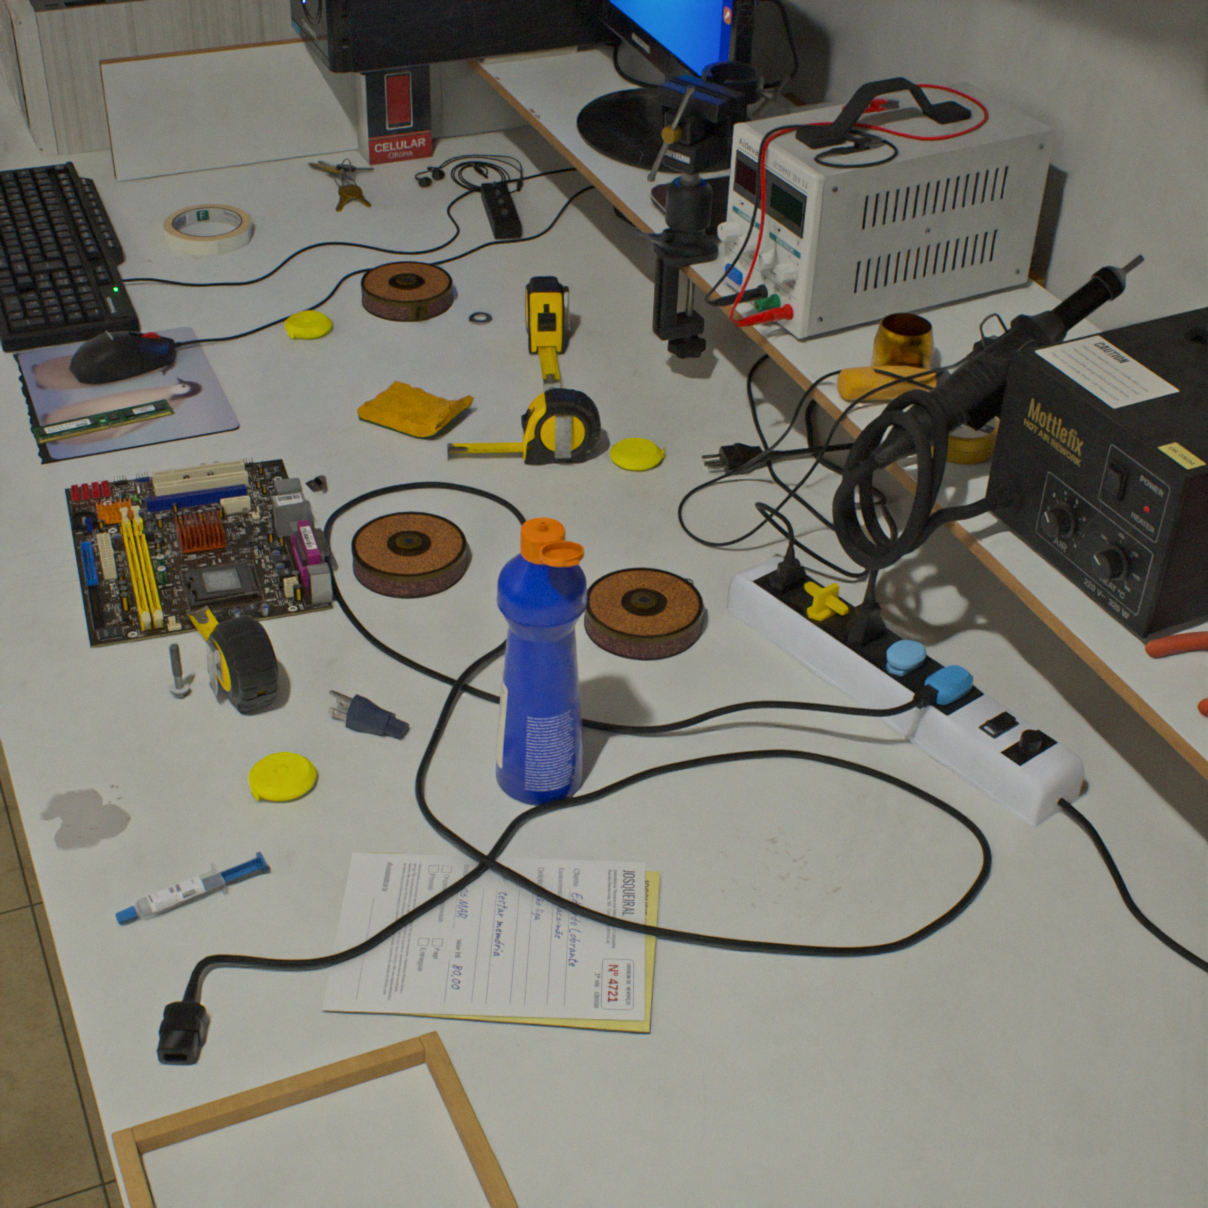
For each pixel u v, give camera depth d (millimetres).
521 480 1704
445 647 1495
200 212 2120
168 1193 1067
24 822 1313
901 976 1223
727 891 1281
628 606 1509
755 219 1558
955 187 1673
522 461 1731
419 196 2209
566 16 2168
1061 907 1280
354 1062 1132
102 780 1352
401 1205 1066
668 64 1886
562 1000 1190
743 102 1673
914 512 1354
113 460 1707
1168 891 1297
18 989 2191
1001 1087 1151
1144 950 1250
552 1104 1128
